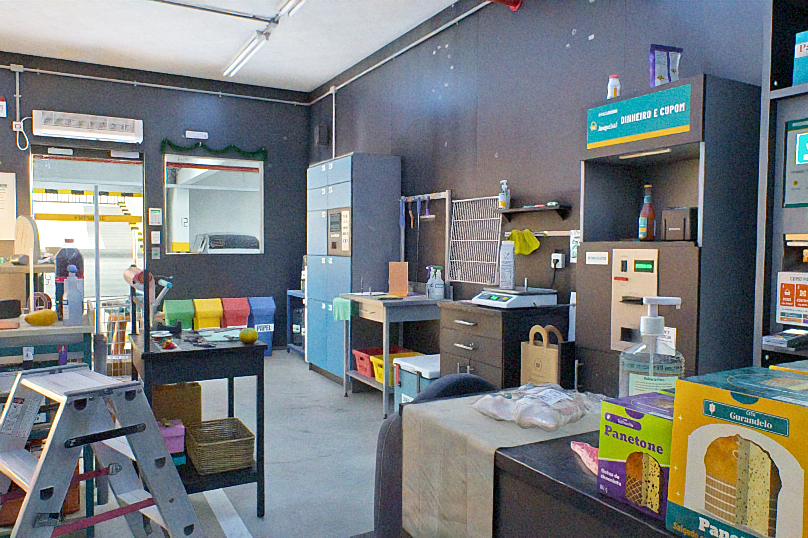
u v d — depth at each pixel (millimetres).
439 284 4280
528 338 3128
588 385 2659
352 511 2681
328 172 5129
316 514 2649
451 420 1102
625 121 2463
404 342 4949
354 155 4735
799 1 2070
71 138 5689
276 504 2748
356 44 5152
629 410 752
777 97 2037
